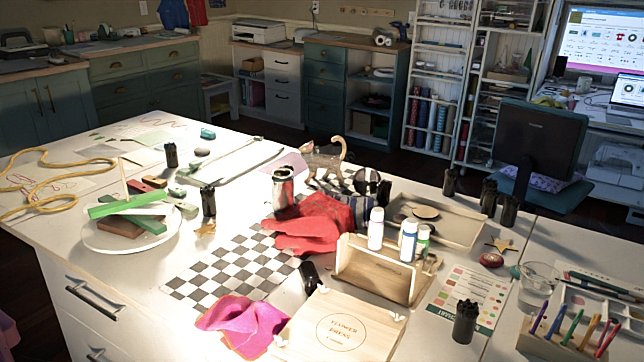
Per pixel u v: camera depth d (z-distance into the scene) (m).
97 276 1.035
